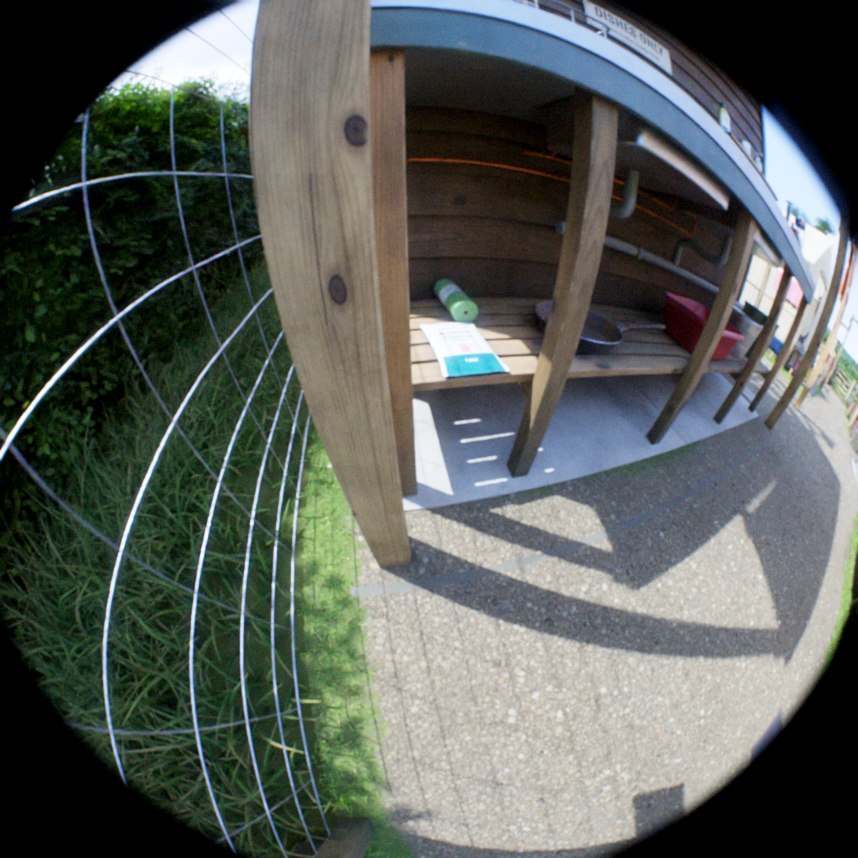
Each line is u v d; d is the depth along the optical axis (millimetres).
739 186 141
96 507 435
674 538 518
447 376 496
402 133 181
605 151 189
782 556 342
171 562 422
